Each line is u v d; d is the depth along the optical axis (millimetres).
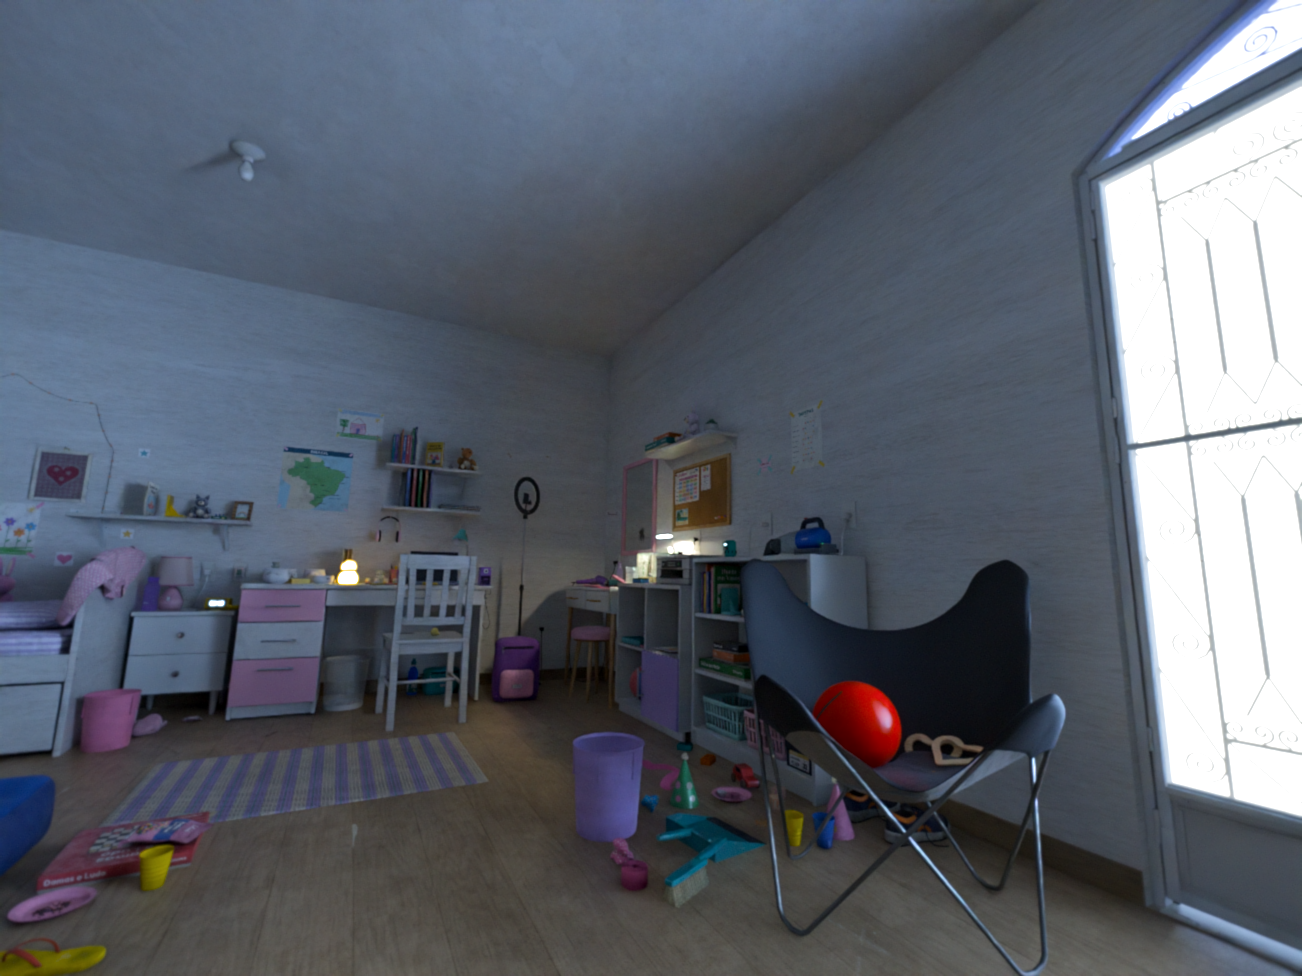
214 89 2362
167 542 3550
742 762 2531
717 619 3015
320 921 1360
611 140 2599
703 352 3724
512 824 1906
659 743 2863
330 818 1927
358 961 1223
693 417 3509
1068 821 1661
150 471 3555
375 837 1795
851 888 1285
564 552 4722
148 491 3369
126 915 1370
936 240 2229
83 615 2603
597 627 3951
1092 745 1625
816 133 2536
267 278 3889
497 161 2745
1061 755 1692
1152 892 1508
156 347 3647
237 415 3800
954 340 2122
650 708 3128
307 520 3909
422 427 4331
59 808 1966
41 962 1179
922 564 2159
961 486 2047
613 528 4773
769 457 3023
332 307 4149
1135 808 1526
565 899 1472
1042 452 1813
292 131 2581
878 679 1775
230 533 3699
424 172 2830
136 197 3062
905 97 2339
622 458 4734
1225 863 1401
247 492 3772
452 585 3785
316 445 3991
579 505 4835
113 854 1578
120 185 2968
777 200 2990
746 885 1555
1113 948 1314
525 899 1468
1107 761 1590
